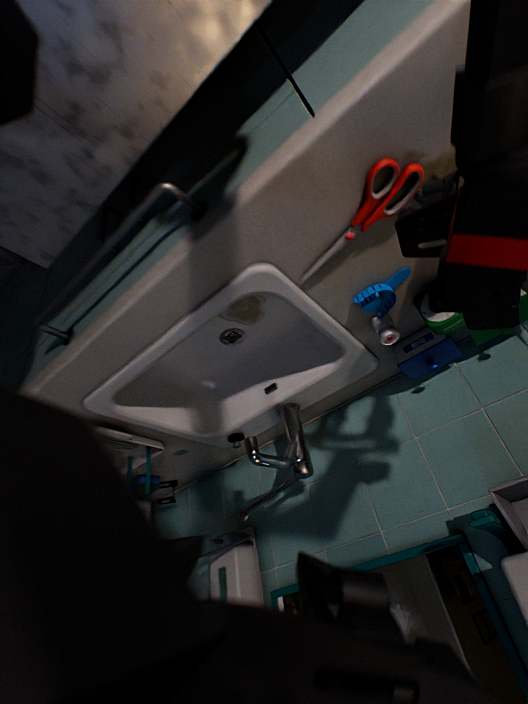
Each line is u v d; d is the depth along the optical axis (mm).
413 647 125
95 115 504
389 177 469
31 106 475
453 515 700
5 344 1029
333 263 565
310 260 551
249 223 482
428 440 781
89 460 57
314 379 810
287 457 756
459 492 709
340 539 816
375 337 741
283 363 866
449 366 812
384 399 878
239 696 99
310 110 520
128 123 518
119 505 53
